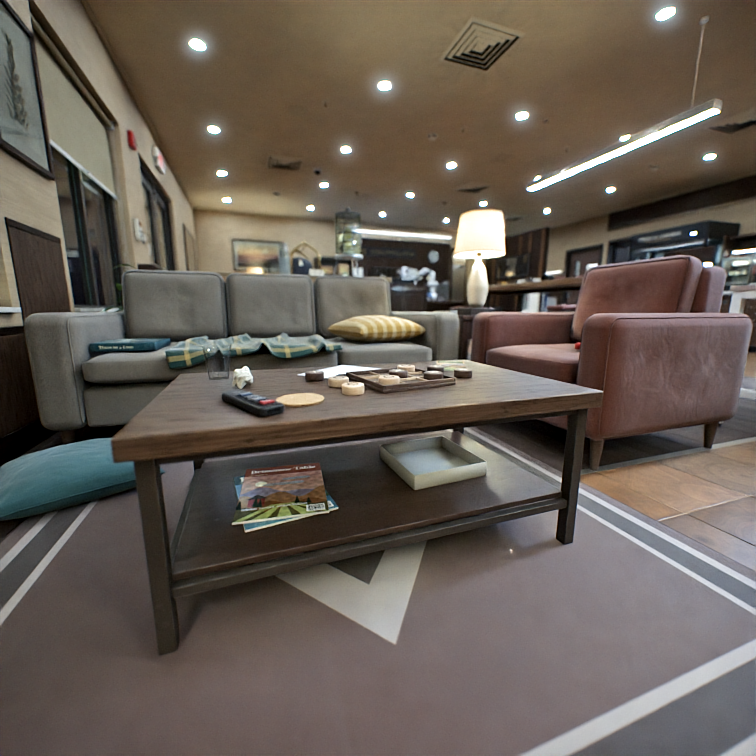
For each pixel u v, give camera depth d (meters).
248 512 0.820
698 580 0.819
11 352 1.518
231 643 0.664
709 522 1.054
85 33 2.526
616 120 4.124
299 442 0.661
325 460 1.134
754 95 3.643
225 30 2.803
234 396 0.724
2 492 1.011
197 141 4.646
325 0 2.531
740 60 3.134
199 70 3.271
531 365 1.559
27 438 1.585
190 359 1.495
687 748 0.505
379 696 0.573
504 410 0.774
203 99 3.720
